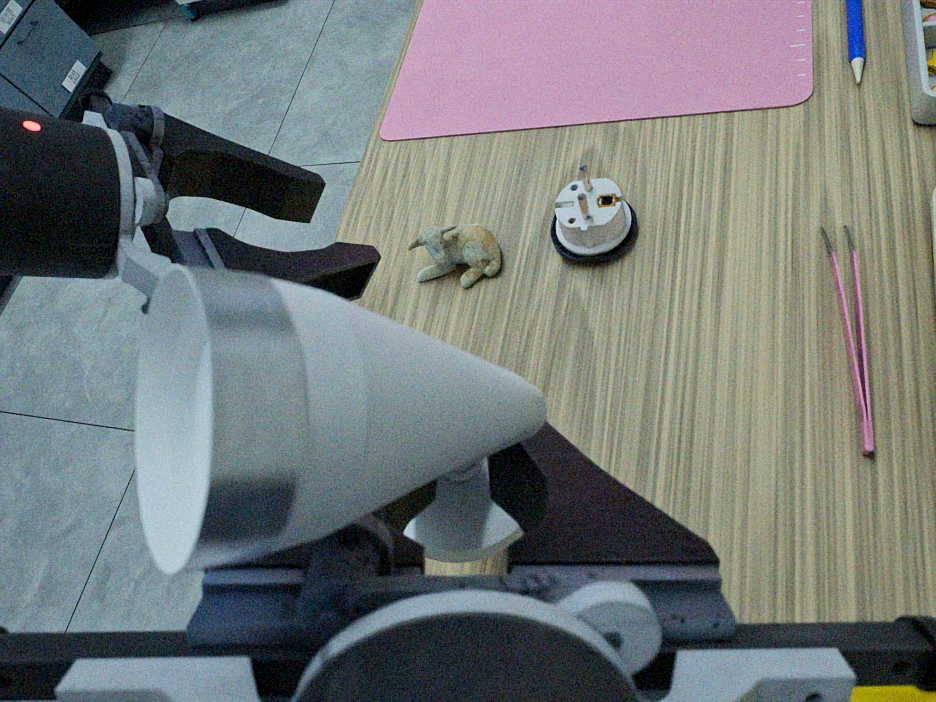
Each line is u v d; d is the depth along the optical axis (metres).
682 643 0.108
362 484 0.083
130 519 1.332
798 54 0.358
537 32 0.441
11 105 1.920
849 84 0.339
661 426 0.290
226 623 0.103
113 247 0.209
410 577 0.095
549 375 0.321
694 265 0.321
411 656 0.077
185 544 0.085
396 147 0.438
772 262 0.308
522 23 0.451
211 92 1.991
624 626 0.091
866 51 0.345
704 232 0.328
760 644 0.108
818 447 0.265
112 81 2.246
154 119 0.246
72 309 1.725
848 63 0.345
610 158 0.371
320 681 0.082
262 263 0.225
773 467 0.267
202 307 0.071
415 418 0.089
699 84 0.372
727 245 0.320
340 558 0.100
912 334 0.272
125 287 1.691
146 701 0.097
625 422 0.297
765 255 0.311
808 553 0.249
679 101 0.371
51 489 1.447
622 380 0.307
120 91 2.193
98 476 1.417
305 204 0.309
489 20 0.465
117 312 1.655
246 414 0.069
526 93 0.417
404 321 0.367
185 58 2.145
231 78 1.989
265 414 0.070
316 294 0.087
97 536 1.341
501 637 0.079
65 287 1.782
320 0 2.023
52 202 0.191
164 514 0.092
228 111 1.910
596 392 0.308
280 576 0.111
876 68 0.338
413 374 0.090
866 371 0.261
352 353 0.082
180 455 0.097
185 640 0.106
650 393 0.299
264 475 0.071
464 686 0.072
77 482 1.430
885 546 0.241
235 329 0.072
